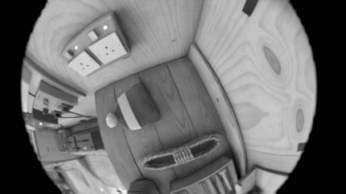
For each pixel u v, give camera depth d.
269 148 0.101
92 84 0.340
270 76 0.106
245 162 0.190
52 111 0.193
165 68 0.429
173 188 0.203
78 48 0.138
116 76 0.383
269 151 0.097
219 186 0.202
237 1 0.095
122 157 0.294
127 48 0.234
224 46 0.219
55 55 0.108
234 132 0.256
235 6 0.110
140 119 0.327
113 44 0.188
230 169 0.223
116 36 0.173
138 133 0.334
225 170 0.232
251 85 0.170
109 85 0.407
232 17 0.139
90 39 0.144
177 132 0.335
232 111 0.267
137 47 0.291
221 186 0.199
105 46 0.180
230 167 0.222
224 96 0.286
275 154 0.069
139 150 0.309
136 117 0.328
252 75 0.159
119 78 0.407
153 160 0.295
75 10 0.069
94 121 0.769
